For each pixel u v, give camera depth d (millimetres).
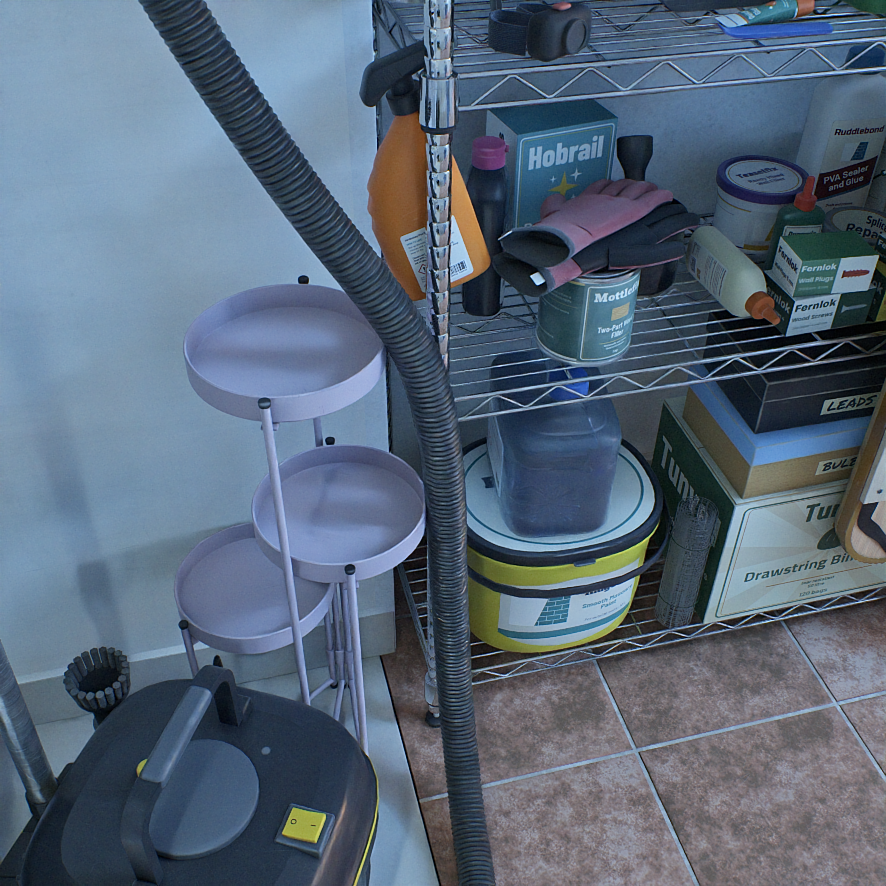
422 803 1386
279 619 1243
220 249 1074
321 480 1199
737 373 1187
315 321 1057
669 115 1378
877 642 1604
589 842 1345
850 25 1361
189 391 1180
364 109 1014
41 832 1018
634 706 1509
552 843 1343
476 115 1307
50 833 1012
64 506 1241
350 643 1460
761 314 1178
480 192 1116
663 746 1458
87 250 1037
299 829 1005
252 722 1108
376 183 941
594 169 1229
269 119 816
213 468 1262
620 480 1411
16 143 951
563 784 1410
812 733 1476
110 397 1157
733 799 1394
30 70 913
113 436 1193
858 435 1318
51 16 889
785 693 1529
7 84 916
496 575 1347
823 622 1634
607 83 1325
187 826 1002
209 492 1286
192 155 1001
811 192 1224
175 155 997
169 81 950
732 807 1385
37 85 923
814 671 1563
